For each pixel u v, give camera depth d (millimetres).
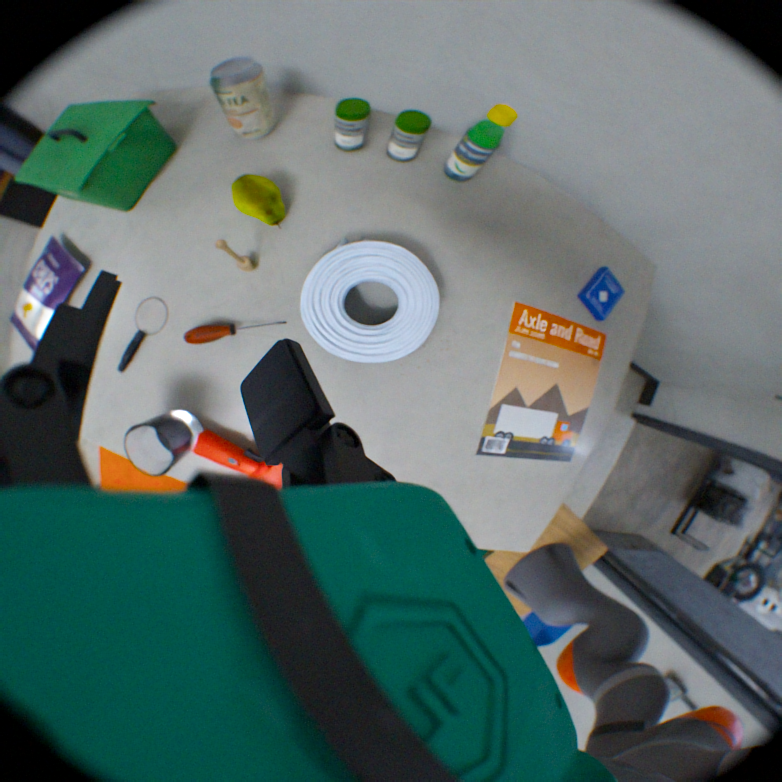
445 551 56
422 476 470
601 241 426
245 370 385
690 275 428
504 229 396
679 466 1722
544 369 458
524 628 55
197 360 368
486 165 362
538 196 388
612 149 245
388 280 341
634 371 1396
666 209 302
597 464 1494
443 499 75
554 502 540
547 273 425
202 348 365
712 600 852
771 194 120
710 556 2690
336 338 344
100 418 350
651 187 276
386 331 355
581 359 467
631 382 1408
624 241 434
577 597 547
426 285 346
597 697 246
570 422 493
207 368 373
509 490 509
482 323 427
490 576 63
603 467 1512
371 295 391
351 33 139
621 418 1451
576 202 400
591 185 351
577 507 1550
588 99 173
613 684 246
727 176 155
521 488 513
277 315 375
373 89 264
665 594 904
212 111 250
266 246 348
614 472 1545
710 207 231
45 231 231
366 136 303
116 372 342
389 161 340
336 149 321
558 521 719
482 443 469
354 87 262
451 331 422
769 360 464
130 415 362
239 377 385
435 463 468
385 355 359
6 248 553
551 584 620
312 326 337
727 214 217
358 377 415
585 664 360
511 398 459
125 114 131
